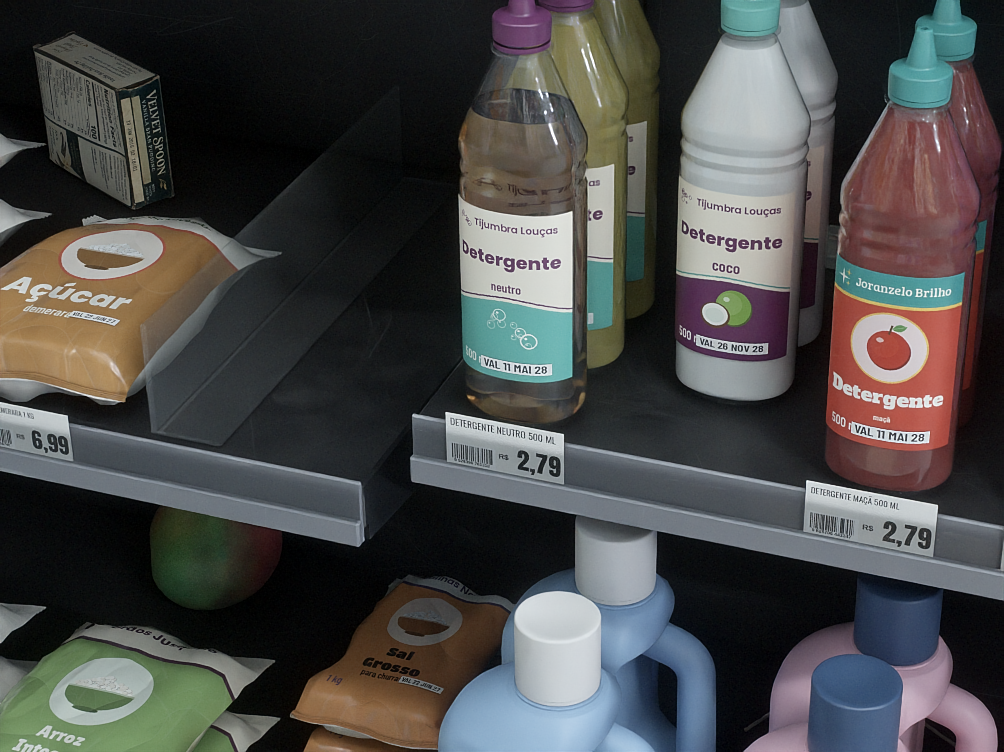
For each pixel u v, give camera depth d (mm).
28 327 1296
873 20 1414
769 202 1137
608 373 1237
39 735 1451
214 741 1528
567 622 1212
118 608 1735
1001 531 1100
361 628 1569
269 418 1298
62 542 1813
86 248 1375
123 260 1361
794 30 1159
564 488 1178
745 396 1195
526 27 1085
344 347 1367
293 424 1292
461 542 1738
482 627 1562
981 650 1612
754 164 1127
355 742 1534
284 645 1692
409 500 1737
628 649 1290
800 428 1185
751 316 1170
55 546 1808
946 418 1102
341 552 1788
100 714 1468
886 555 1125
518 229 1125
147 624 1717
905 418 1098
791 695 1269
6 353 1294
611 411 1203
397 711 1491
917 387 1089
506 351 1163
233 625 1714
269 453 1266
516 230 1126
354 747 1532
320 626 1712
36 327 1295
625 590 1290
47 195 1553
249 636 1702
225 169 1584
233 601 1696
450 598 1593
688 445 1173
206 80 1618
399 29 1540
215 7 1585
